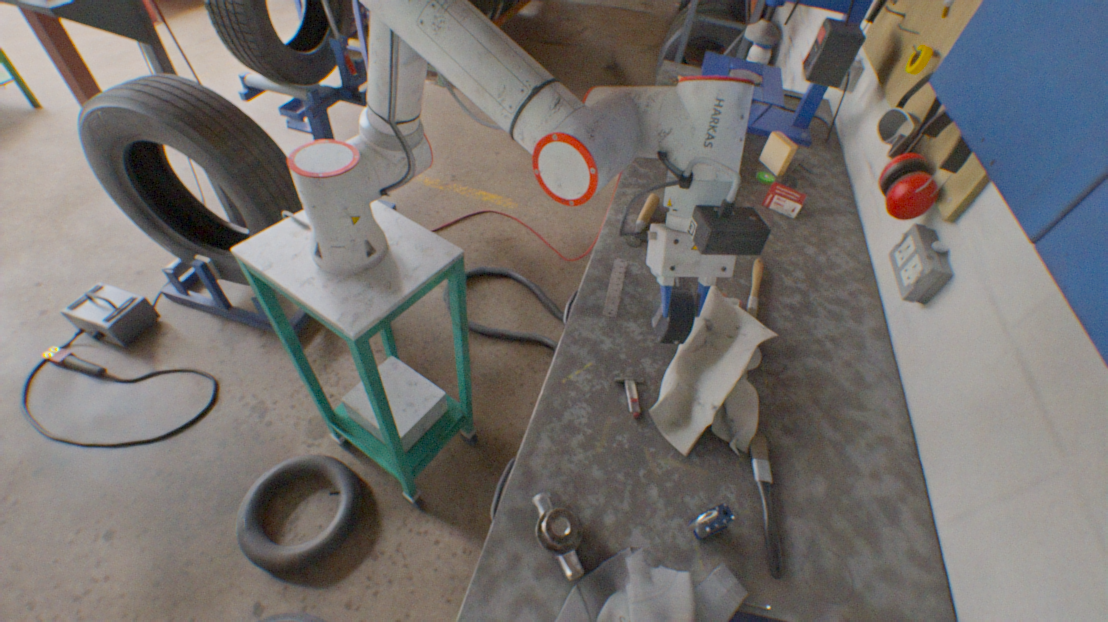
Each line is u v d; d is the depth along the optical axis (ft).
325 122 7.048
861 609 2.058
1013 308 2.272
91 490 4.673
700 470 2.411
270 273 2.956
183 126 4.346
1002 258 2.428
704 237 1.514
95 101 4.425
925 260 2.826
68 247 6.725
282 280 2.929
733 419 2.582
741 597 2.036
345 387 5.766
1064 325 1.982
